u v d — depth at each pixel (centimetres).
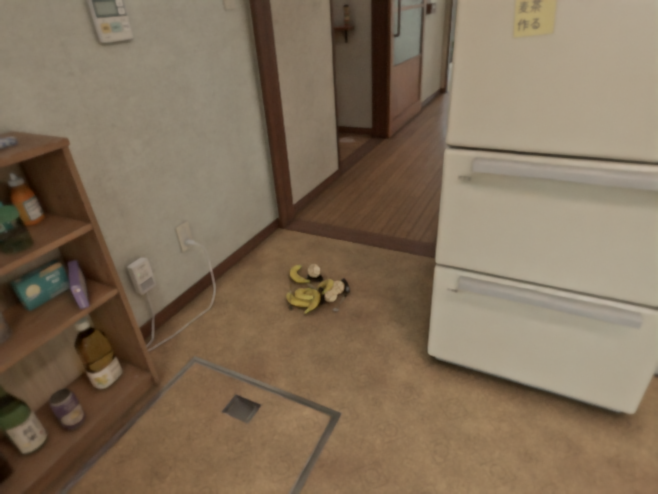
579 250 103.2
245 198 210.9
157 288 169.5
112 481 117.8
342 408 133.9
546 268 109.2
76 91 126.2
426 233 227.0
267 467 118.5
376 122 377.4
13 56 110.0
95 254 120.5
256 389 142.7
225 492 113.2
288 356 154.9
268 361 153.4
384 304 177.4
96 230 114.7
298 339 162.3
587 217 98.6
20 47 111.1
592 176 90.9
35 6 112.4
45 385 133.6
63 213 117.4
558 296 111.4
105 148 138.1
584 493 107.2
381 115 372.1
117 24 131.6
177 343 164.6
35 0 112.2
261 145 214.8
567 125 91.3
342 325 167.7
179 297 180.9
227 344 162.4
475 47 92.0
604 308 106.2
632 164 90.2
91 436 127.6
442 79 524.4
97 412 130.2
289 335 164.6
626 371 113.1
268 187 227.5
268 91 205.1
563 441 119.6
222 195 194.8
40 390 132.4
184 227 175.8
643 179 86.9
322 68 256.2
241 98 194.2
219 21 173.0
